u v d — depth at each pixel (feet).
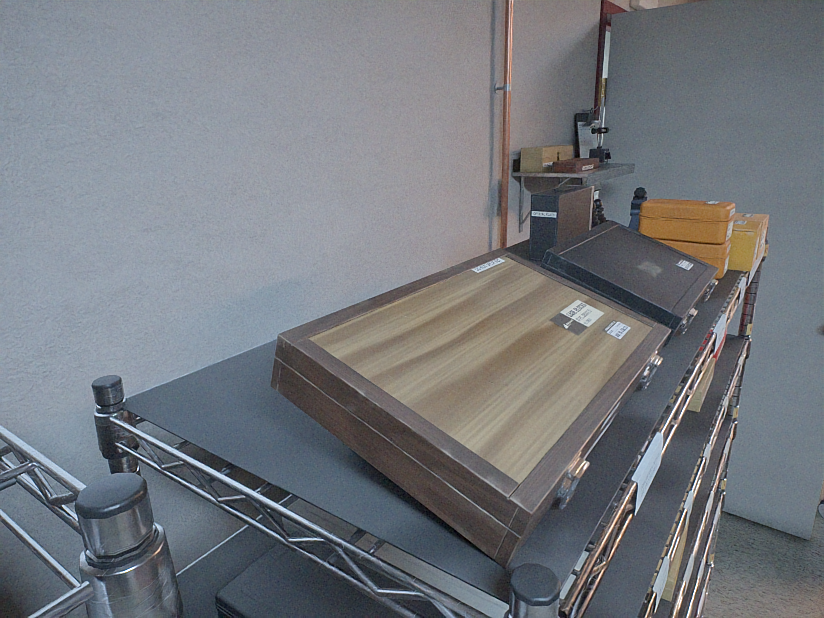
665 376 1.824
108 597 0.692
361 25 3.738
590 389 1.388
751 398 7.537
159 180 2.759
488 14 5.031
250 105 3.123
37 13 2.237
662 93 7.270
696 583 3.650
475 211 5.392
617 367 1.521
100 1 2.418
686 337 2.152
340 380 1.180
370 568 1.914
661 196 7.594
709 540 4.023
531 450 1.128
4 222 2.255
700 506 3.382
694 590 3.596
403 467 1.134
